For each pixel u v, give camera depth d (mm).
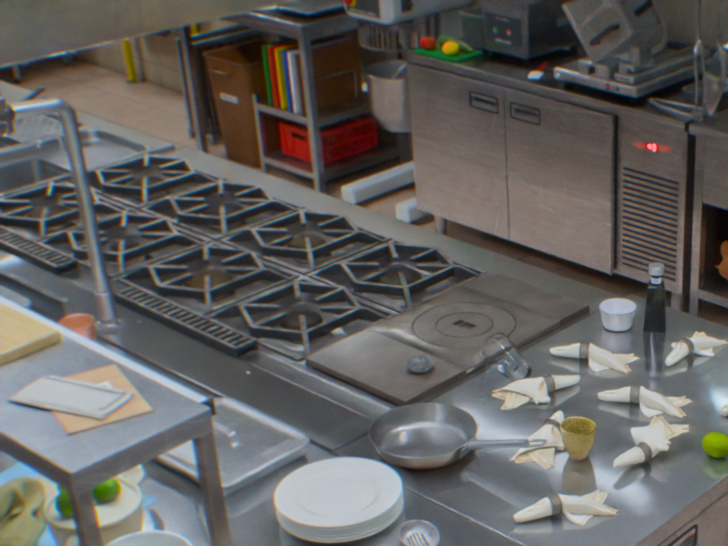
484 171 5887
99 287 3486
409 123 6385
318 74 6642
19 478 2772
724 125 5115
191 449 2951
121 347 3451
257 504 2849
